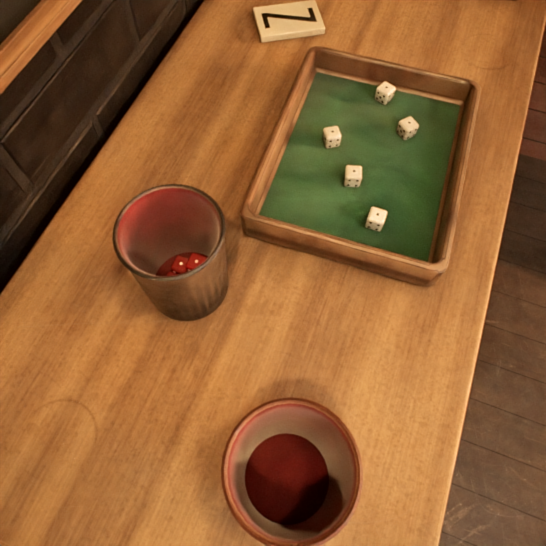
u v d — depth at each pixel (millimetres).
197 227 396
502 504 1180
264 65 548
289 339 404
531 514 1170
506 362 1337
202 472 359
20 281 429
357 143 485
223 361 396
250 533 256
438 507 348
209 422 375
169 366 395
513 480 1204
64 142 457
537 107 1755
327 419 285
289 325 410
